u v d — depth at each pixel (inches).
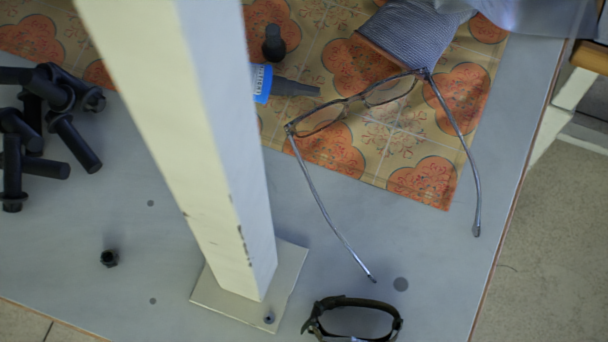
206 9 11.07
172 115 13.60
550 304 58.97
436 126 31.37
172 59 11.37
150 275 29.67
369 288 29.54
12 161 29.33
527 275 59.60
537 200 61.31
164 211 30.40
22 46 32.38
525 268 59.76
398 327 28.52
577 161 62.24
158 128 14.56
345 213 30.38
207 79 12.31
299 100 31.69
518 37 32.56
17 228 30.20
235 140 15.64
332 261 29.83
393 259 29.86
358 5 32.94
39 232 30.15
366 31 30.91
